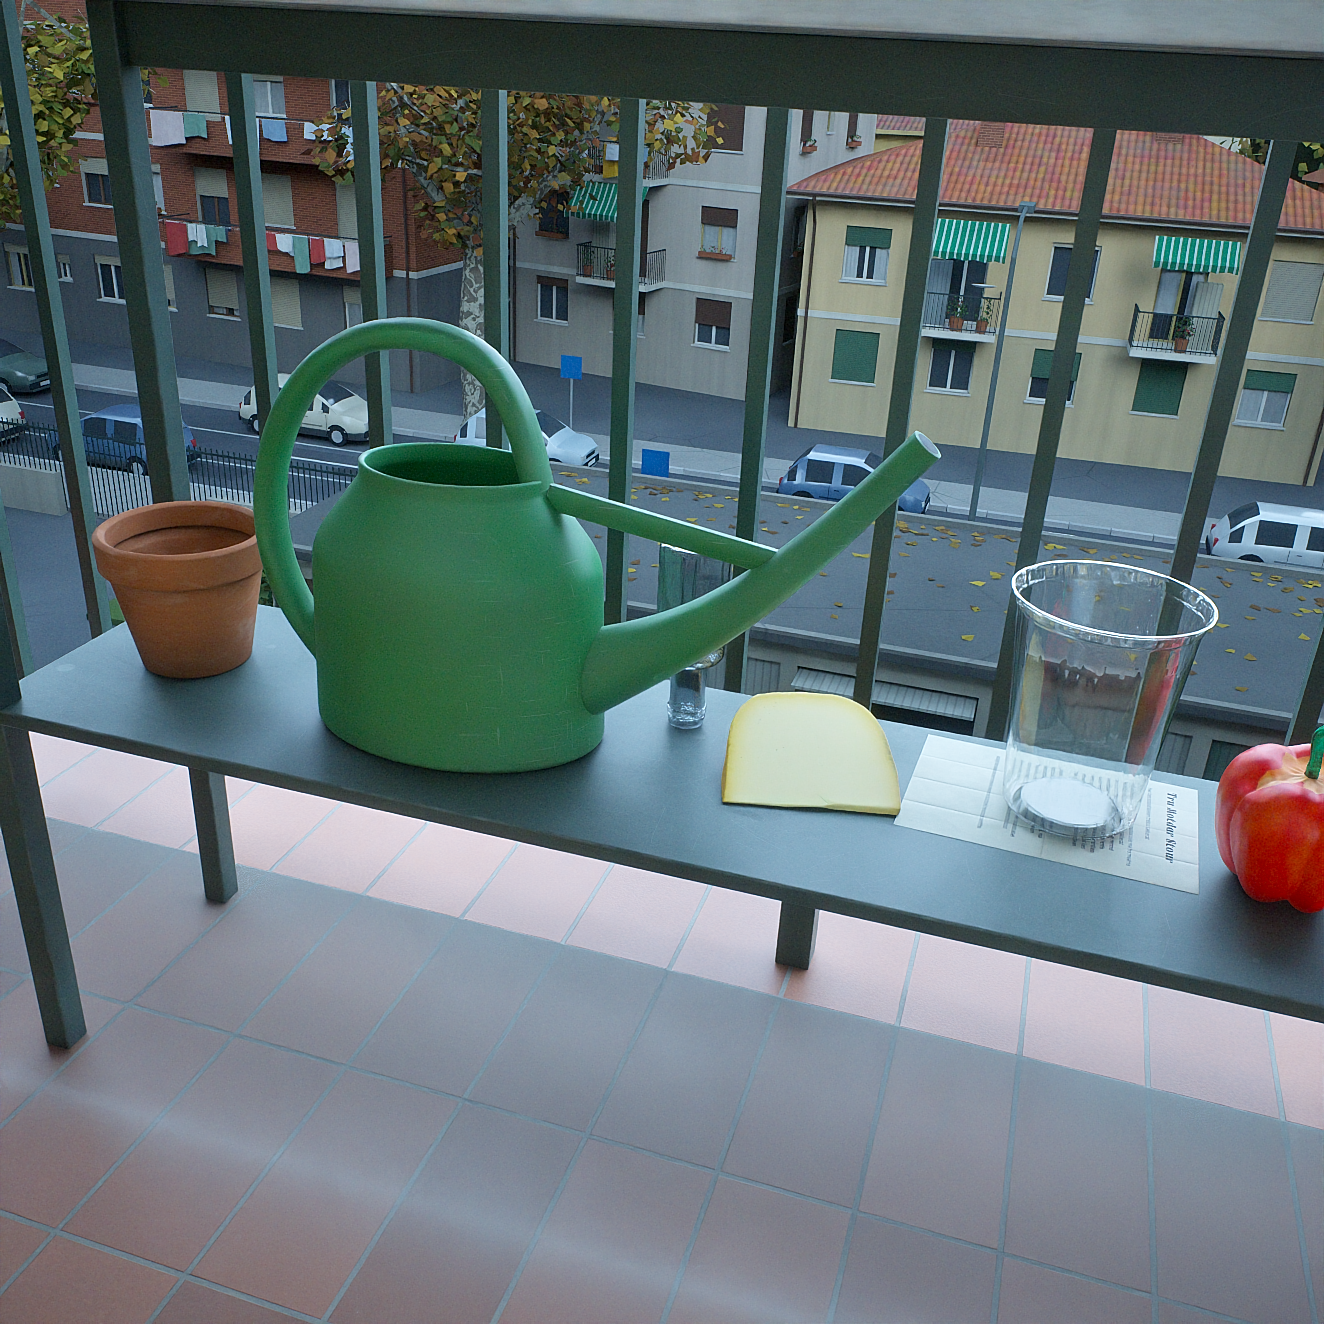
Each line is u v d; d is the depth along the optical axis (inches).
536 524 30.56
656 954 44.76
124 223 36.04
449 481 33.86
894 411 35.92
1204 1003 43.79
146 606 34.74
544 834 30.14
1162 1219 35.44
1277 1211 35.92
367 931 45.10
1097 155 31.80
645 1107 38.26
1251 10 19.12
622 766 33.01
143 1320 31.27
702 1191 35.59
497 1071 39.30
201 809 44.56
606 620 41.51
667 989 43.09
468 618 30.34
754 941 45.67
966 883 29.05
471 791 31.57
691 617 30.98
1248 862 28.10
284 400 31.52
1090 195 32.21
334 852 49.36
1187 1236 34.97
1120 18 19.67
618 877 48.77
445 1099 38.17
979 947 45.97
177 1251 33.06
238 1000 41.61
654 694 36.75
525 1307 32.08
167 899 46.19
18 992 41.49
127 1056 39.17
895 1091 39.34
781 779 32.04
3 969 42.45
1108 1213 35.54
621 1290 32.65
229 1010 41.16
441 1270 32.93
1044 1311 32.68
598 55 30.67
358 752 33.01
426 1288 32.43
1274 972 26.69
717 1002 42.62
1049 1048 41.43
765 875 28.96
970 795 32.51
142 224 36.02
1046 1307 32.79
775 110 33.66
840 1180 36.13
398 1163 35.97
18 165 41.31
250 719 34.31
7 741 34.56
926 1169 36.64
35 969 38.12
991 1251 34.25
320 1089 38.33
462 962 43.84
